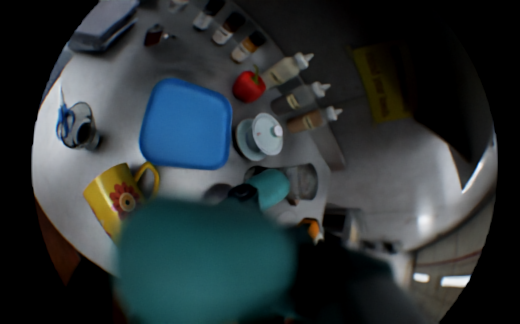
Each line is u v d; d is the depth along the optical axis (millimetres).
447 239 714
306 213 529
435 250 1038
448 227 642
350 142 572
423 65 154
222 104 301
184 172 235
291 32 293
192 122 251
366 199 925
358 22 185
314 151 637
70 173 68
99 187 79
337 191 986
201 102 267
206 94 270
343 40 255
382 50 214
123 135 154
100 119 117
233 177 313
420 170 460
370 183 749
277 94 477
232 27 240
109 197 89
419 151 394
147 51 165
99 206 77
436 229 827
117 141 146
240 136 325
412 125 338
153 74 187
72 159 72
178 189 223
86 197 67
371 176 693
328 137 583
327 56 321
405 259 2288
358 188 847
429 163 393
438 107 204
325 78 388
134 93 163
